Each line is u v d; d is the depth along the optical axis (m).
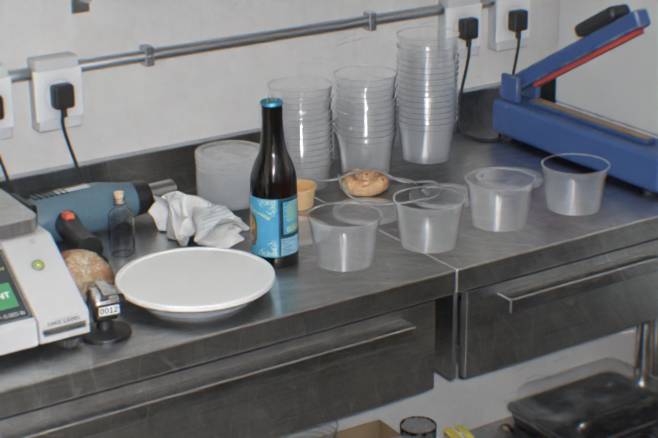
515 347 2.437
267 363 2.150
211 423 2.150
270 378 2.141
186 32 2.600
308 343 2.204
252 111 2.718
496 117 2.916
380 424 2.877
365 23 2.772
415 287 2.270
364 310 2.228
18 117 2.476
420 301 2.283
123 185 2.472
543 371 3.315
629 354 3.452
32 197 2.386
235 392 2.114
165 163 2.626
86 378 2.002
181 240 2.368
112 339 2.064
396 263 2.330
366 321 2.252
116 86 2.557
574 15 2.923
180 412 2.115
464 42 2.894
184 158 2.644
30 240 2.094
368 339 2.222
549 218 2.510
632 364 3.468
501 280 2.363
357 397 2.285
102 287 2.059
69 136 2.535
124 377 2.034
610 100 2.884
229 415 2.163
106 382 2.021
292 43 2.723
